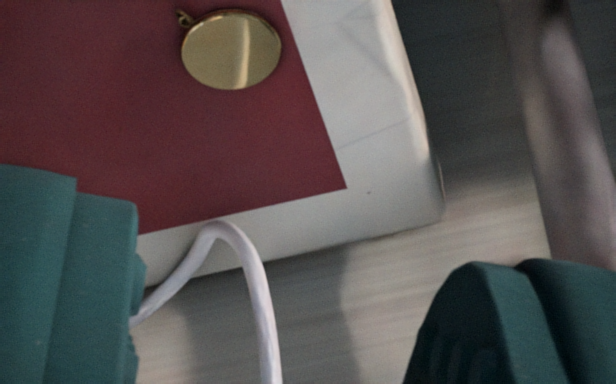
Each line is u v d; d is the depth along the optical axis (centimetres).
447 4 75.1
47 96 58.2
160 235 63.1
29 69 57.3
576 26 72.2
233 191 61.8
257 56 56.9
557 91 58.8
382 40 57.4
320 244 63.9
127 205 9.2
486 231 65.8
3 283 8.0
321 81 58.4
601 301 9.0
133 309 8.8
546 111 58.5
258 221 62.9
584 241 54.8
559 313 8.9
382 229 63.5
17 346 7.6
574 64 59.9
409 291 64.8
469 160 68.5
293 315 65.4
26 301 7.9
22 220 8.5
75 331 7.9
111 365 7.7
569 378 8.4
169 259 64.0
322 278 66.3
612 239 54.8
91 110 58.7
